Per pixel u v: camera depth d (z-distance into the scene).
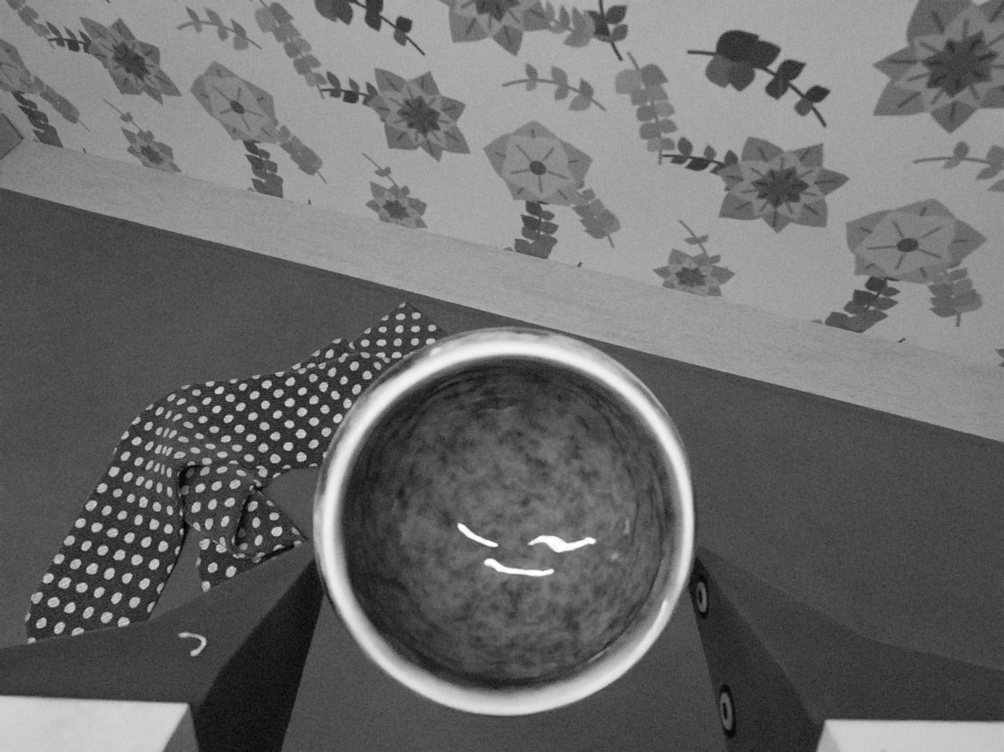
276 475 0.514
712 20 0.401
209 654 0.089
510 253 0.636
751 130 0.452
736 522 0.485
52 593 0.468
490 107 0.508
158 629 0.096
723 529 0.483
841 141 0.437
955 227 0.460
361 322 0.595
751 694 0.100
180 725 0.075
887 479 0.500
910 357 0.559
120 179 0.711
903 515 0.484
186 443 0.504
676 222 0.541
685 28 0.411
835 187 0.466
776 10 0.385
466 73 0.490
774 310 0.586
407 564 0.145
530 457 0.155
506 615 0.146
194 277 0.630
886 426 0.524
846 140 0.435
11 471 0.525
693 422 0.531
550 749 0.410
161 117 0.645
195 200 0.690
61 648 0.090
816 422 0.527
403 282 0.620
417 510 0.150
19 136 0.750
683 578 0.120
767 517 0.487
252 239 0.656
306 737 0.418
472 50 0.473
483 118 0.519
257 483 0.502
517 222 0.602
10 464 0.528
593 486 0.152
